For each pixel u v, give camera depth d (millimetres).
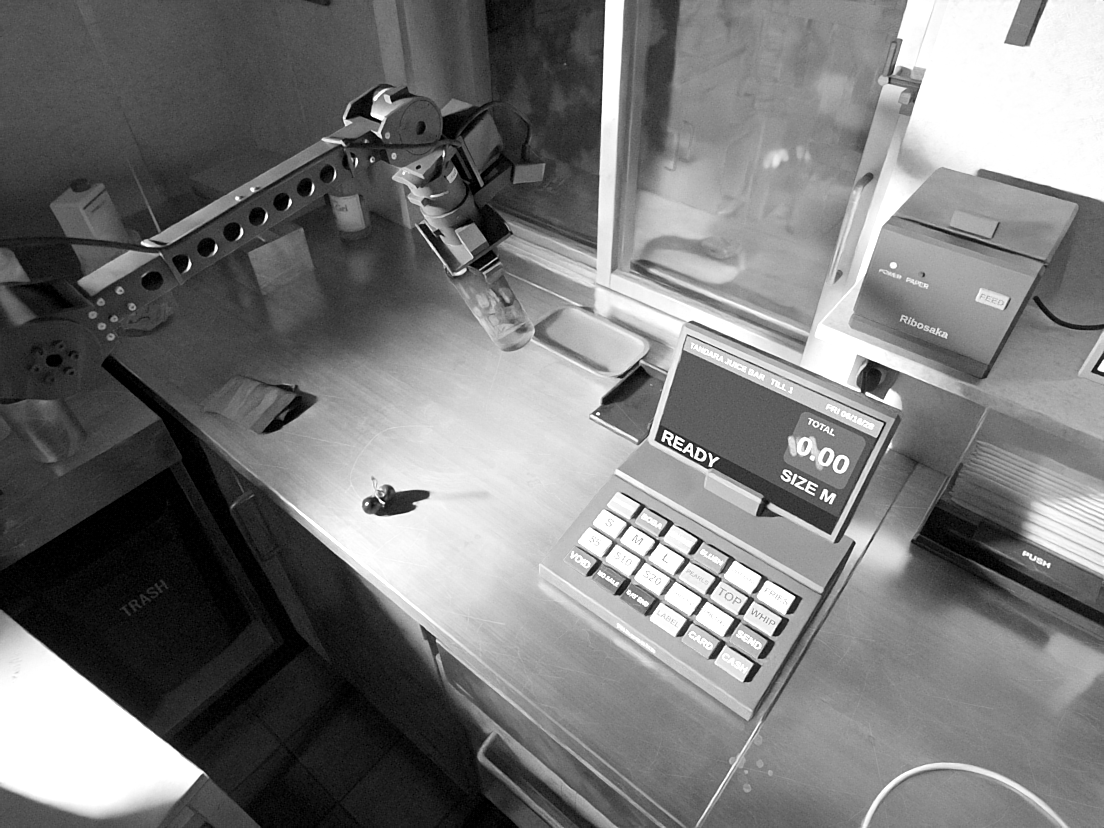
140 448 1126
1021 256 623
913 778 708
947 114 757
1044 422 660
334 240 1501
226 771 1586
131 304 576
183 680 1575
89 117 1456
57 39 1353
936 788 700
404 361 1201
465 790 1444
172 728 1512
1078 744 730
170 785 681
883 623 835
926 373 711
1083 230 734
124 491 1141
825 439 777
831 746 732
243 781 1572
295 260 1372
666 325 1271
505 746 1022
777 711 760
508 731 895
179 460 1229
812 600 788
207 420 1098
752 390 813
